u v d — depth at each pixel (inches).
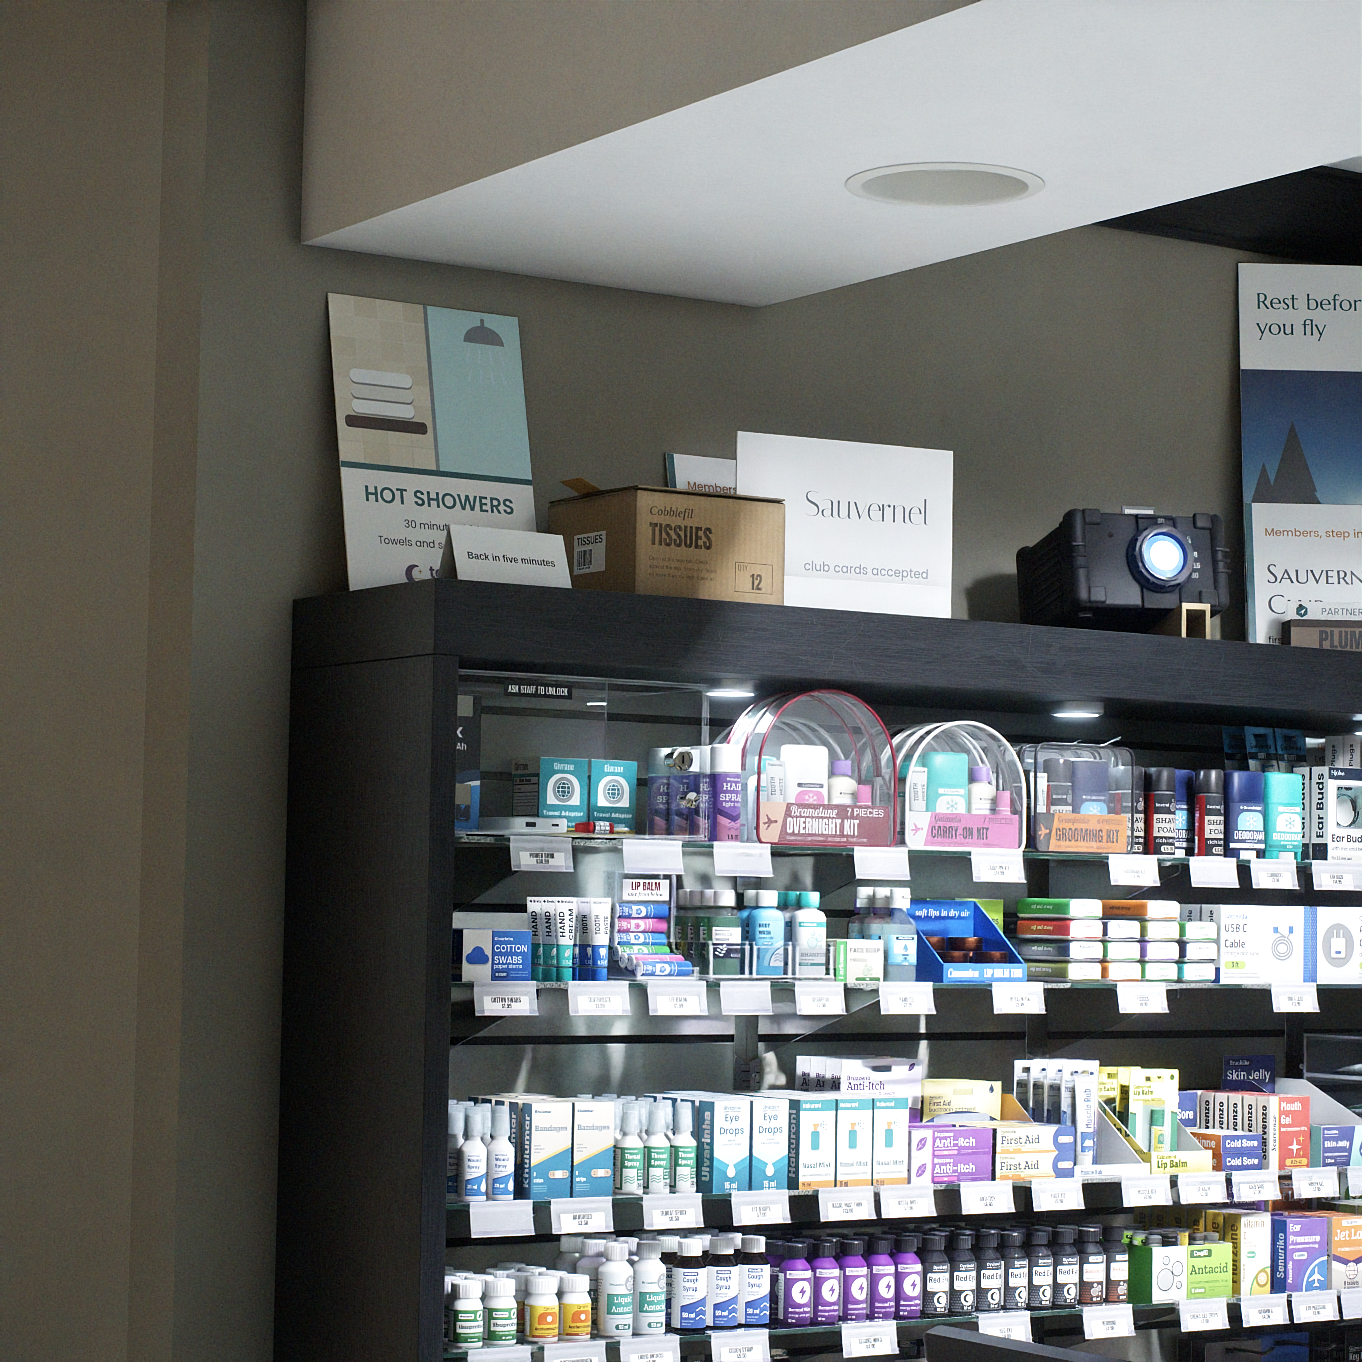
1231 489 174.74
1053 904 152.55
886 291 162.57
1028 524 166.88
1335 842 161.04
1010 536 166.19
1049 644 150.19
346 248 145.57
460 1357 140.02
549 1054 148.58
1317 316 175.17
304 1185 139.57
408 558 143.94
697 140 123.78
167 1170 140.07
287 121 144.63
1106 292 170.55
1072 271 169.33
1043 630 150.04
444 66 134.22
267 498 143.19
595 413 152.78
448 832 132.34
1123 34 107.68
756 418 157.84
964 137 122.51
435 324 147.94
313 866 140.44
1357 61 110.51
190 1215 139.52
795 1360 149.76
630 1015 151.07
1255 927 157.85
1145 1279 153.77
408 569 143.79
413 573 143.88
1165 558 156.88
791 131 122.07
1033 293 167.81
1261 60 110.63
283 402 143.85
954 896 161.84
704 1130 140.62
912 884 160.44
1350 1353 171.03
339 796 138.73
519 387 149.60
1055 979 152.18
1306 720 166.93
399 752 134.41
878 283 162.32
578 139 124.80
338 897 138.32
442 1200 131.36
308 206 144.21
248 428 142.85
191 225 143.21
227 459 142.22
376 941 135.22
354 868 137.22
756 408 157.87
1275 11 104.58
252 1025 141.56
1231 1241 156.95
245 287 143.10
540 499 150.90
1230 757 166.20
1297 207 175.54
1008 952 150.87
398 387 145.96
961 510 164.52
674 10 119.48
